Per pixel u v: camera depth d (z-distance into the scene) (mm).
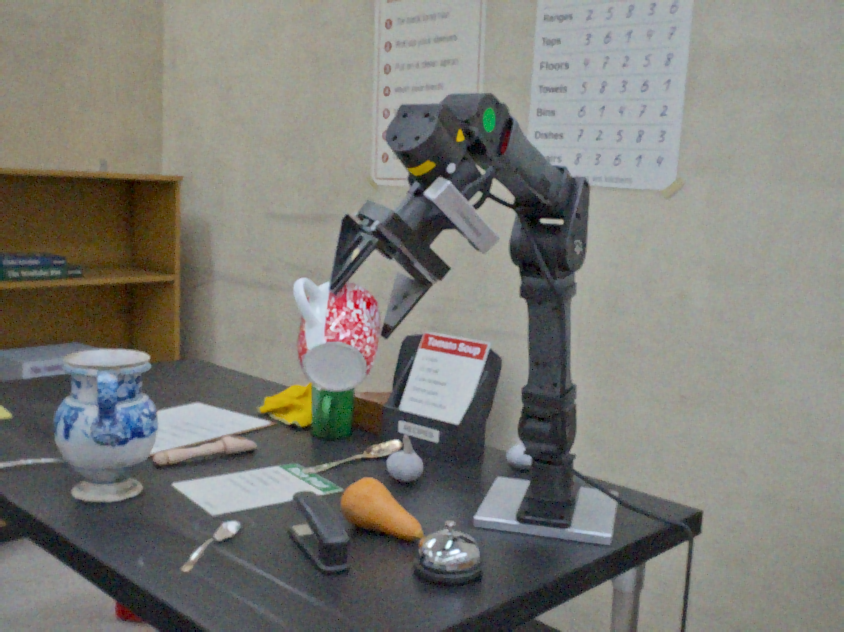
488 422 2453
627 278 2123
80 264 3305
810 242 1826
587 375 2221
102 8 3256
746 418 1947
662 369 2078
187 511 1270
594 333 2198
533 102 2270
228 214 3224
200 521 1236
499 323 2401
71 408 1262
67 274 3001
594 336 2198
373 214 970
